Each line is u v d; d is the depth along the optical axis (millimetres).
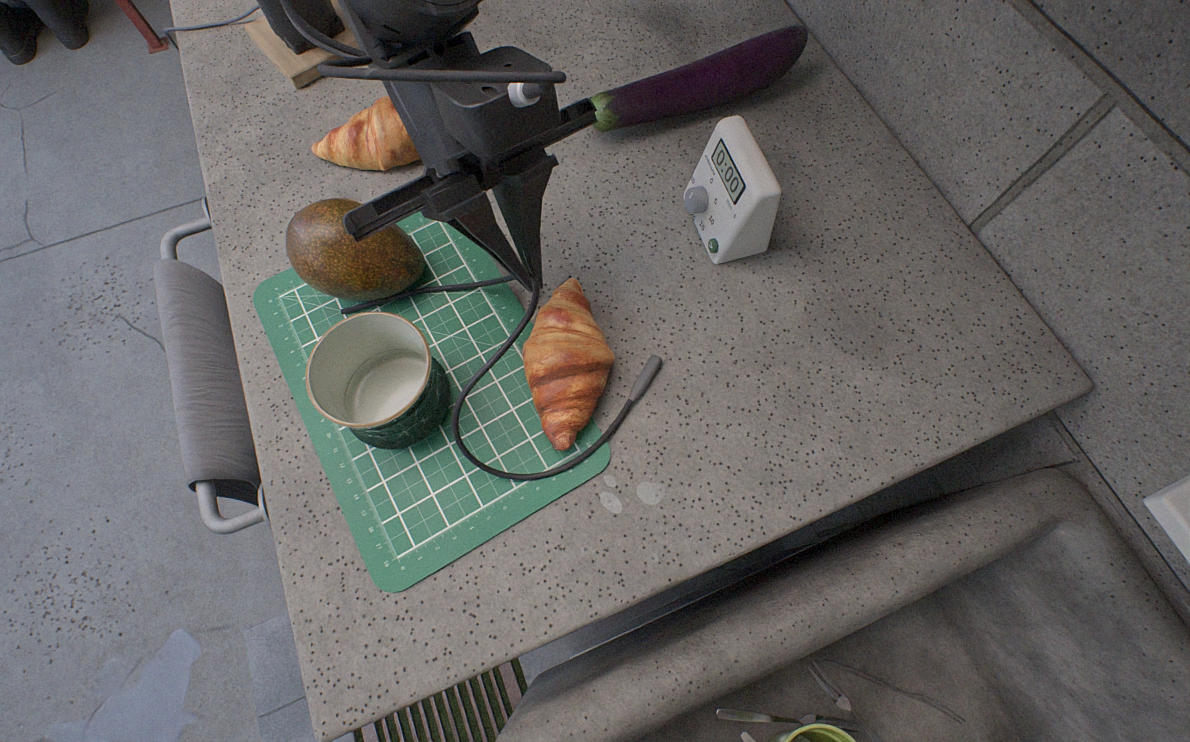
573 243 475
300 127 523
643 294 456
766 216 417
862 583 430
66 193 1548
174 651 1118
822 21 562
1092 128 374
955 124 467
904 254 472
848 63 551
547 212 486
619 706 398
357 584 372
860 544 519
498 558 379
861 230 481
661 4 588
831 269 466
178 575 1172
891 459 406
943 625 645
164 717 1074
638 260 468
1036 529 451
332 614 365
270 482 398
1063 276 428
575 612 367
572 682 467
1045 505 452
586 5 587
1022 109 412
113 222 1511
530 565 378
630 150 513
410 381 417
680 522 389
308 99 536
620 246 474
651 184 498
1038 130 407
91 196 1544
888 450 408
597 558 380
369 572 373
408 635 361
